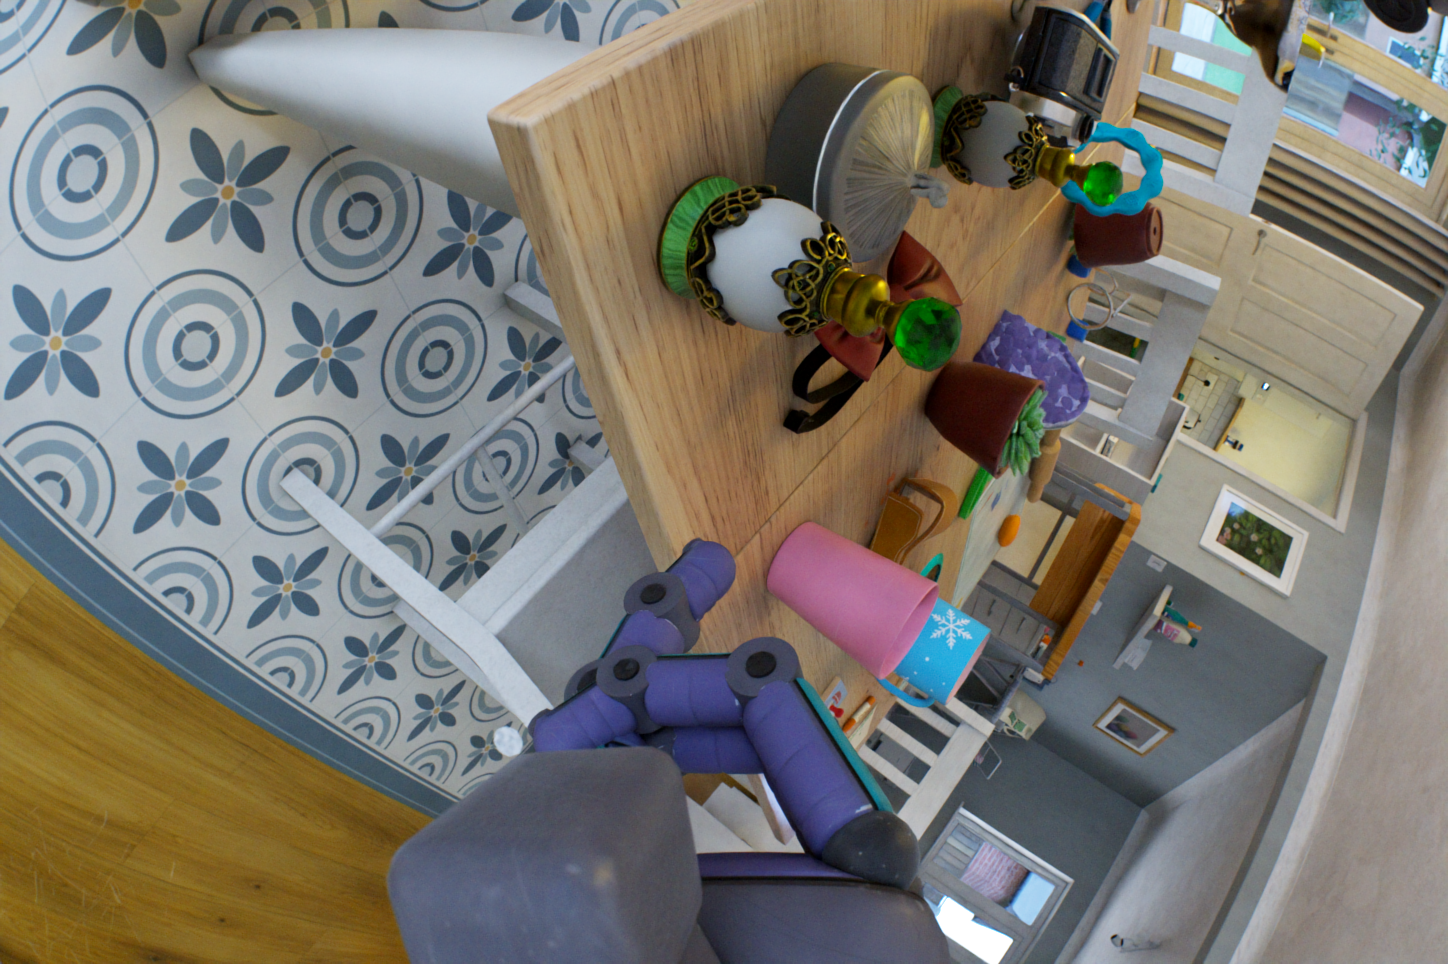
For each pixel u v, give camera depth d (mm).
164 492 785
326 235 829
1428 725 1878
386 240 905
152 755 896
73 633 723
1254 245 3448
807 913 76
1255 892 2340
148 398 718
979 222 516
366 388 992
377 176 846
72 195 529
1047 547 2857
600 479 894
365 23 718
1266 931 2197
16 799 668
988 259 570
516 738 51
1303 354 3632
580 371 296
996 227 551
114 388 673
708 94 246
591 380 295
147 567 799
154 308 678
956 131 368
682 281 275
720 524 415
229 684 988
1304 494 4999
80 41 443
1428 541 2589
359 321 931
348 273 882
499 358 1177
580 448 1426
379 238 895
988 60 404
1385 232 3178
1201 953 2303
